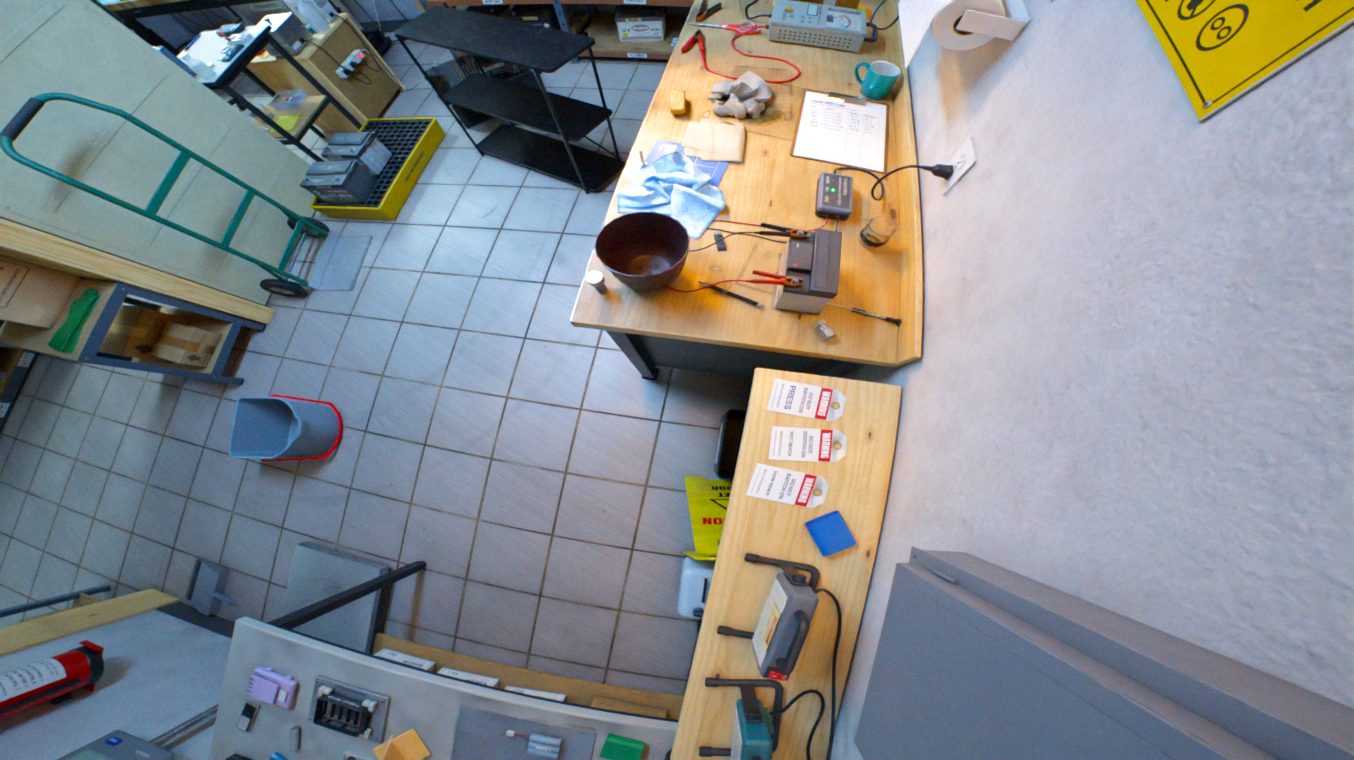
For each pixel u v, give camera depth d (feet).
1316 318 0.601
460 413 5.500
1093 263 1.215
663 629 4.740
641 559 4.996
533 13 6.564
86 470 5.186
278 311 5.948
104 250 3.663
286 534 4.997
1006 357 1.636
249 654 2.477
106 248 3.678
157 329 4.872
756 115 3.203
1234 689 0.486
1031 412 1.419
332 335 5.822
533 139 6.587
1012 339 1.615
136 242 3.963
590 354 5.717
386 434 5.414
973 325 1.936
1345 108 0.550
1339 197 0.569
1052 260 1.420
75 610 3.747
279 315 5.928
